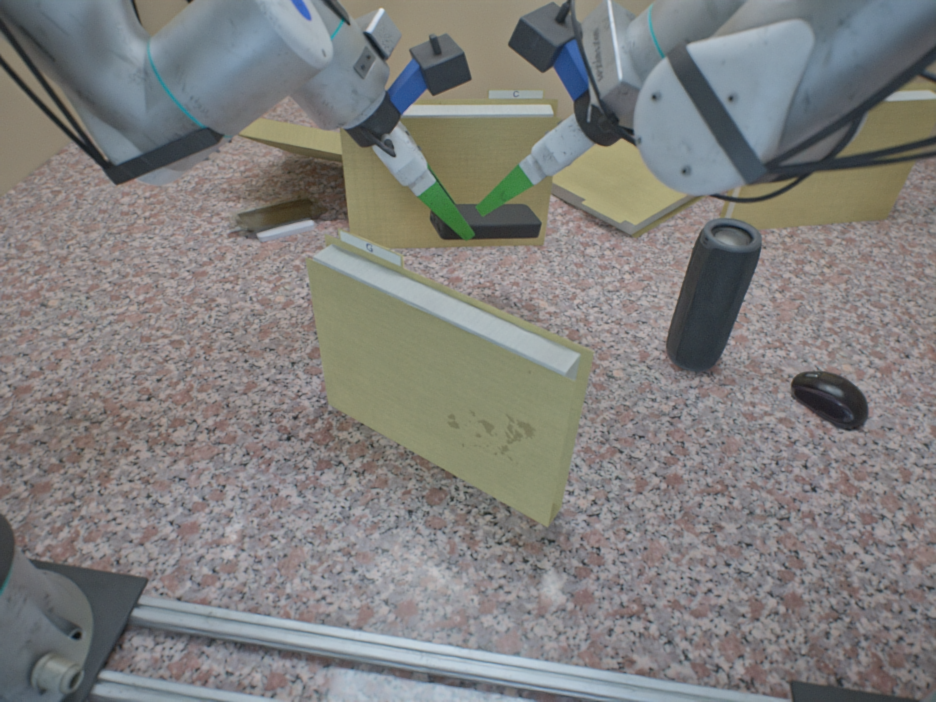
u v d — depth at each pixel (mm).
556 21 665
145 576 658
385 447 783
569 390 578
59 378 844
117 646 608
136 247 1049
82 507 711
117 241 1059
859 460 792
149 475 743
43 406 810
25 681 524
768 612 653
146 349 887
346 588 656
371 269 664
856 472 779
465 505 730
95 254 1033
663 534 712
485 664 592
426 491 741
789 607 657
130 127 577
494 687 594
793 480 768
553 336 594
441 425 716
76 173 1205
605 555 692
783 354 922
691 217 1167
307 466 760
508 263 1052
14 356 869
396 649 598
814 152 520
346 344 731
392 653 592
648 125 480
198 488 733
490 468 710
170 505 717
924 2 368
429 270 1032
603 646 624
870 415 845
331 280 680
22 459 753
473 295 991
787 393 868
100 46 533
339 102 680
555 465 646
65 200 1140
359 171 971
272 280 1001
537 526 714
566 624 638
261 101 583
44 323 916
